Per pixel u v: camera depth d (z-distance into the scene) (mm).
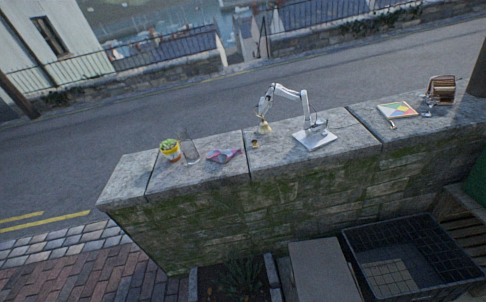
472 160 1237
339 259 1201
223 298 1444
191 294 1480
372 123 1184
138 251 1953
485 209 1137
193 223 1328
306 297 1093
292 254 1271
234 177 1098
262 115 1148
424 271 1413
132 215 1215
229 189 1178
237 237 1464
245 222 1377
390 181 1280
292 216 1381
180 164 1232
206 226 1348
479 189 1145
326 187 1250
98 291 1732
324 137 1147
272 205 1301
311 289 1116
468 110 1114
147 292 1653
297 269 1203
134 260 1883
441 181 1322
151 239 1376
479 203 1163
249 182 1149
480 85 1148
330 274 1152
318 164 1102
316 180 1194
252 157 1157
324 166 1138
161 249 1462
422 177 1283
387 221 1372
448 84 1174
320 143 1115
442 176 1295
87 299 1700
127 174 1254
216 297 1450
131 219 1237
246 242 1513
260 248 1583
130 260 1891
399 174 1245
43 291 1824
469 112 1101
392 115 1186
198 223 1329
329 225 1499
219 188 1160
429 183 1330
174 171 1192
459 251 1191
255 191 1210
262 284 1464
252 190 1202
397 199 1391
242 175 1095
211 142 1347
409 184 1316
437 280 1363
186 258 1565
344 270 1154
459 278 1228
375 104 1324
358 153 1085
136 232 1318
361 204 1370
